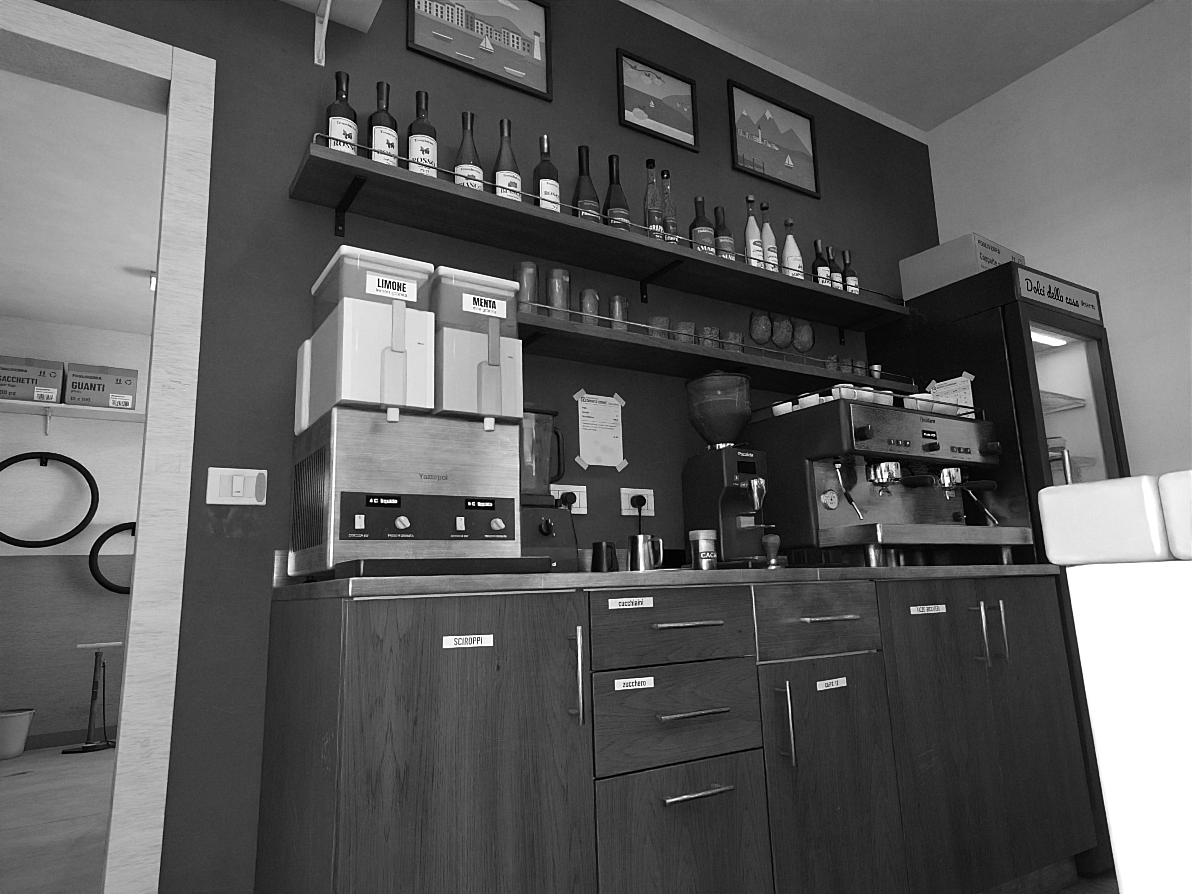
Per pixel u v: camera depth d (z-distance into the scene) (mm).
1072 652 2326
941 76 3186
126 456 5649
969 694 2023
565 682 1383
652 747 1460
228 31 1869
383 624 1225
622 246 2188
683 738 1502
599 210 2261
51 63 1706
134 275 4812
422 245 2049
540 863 1298
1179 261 2695
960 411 2671
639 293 2439
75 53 1677
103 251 4480
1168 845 256
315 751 1275
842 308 2751
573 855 1333
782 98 3024
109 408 5369
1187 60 2730
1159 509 266
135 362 5788
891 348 2927
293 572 1619
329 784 1190
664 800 1410
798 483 2219
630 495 2266
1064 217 3025
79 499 5451
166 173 1722
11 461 5222
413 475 1511
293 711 1428
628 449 2305
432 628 1267
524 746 1319
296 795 1356
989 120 3319
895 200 3335
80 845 2961
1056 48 3056
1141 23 2862
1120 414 2807
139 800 1496
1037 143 3138
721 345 2600
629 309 2405
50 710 5166
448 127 2159
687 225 2612
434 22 2187
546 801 1323
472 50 2241
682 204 2616
